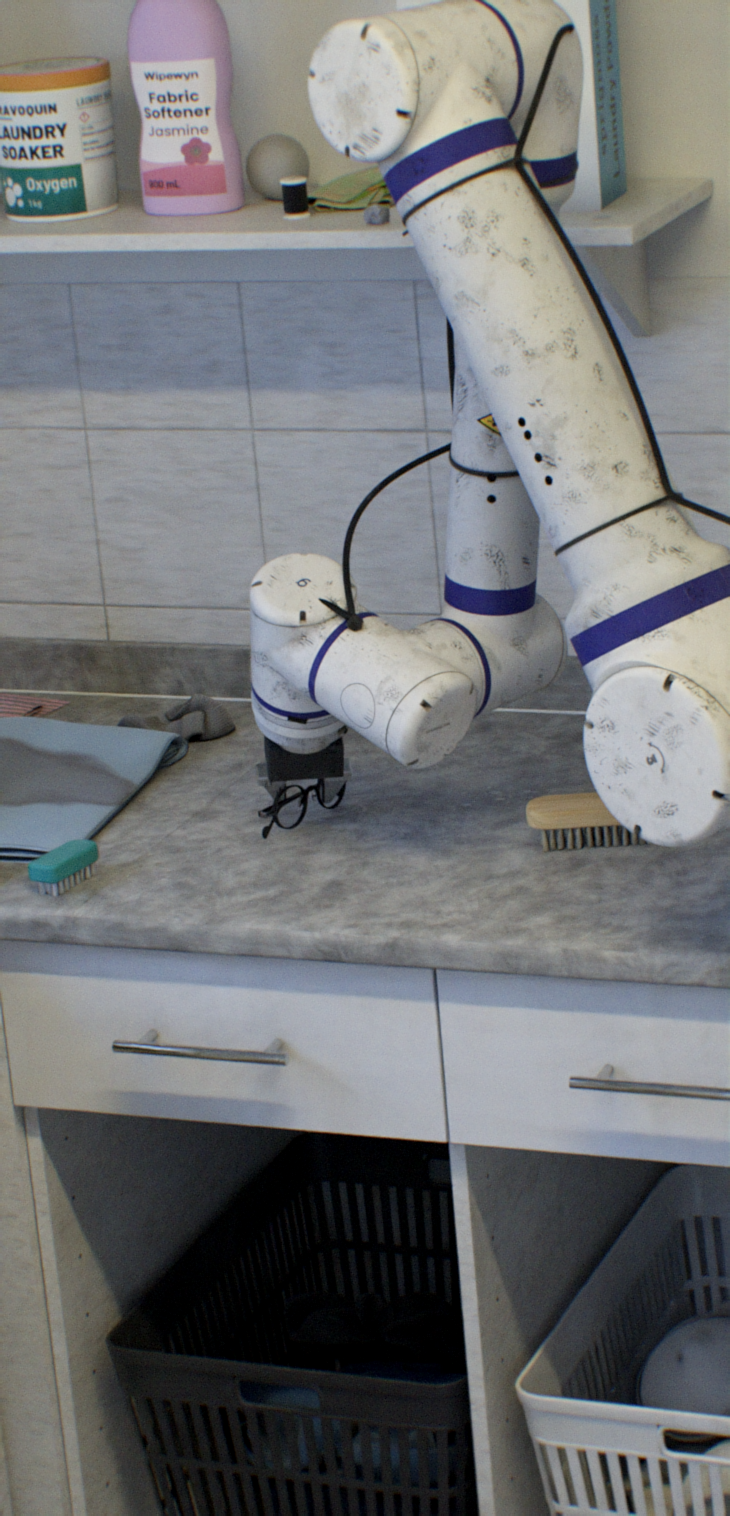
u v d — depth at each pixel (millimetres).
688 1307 3890
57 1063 3452
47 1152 3526
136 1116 3709
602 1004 3212
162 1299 3716
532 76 3114
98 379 3920
